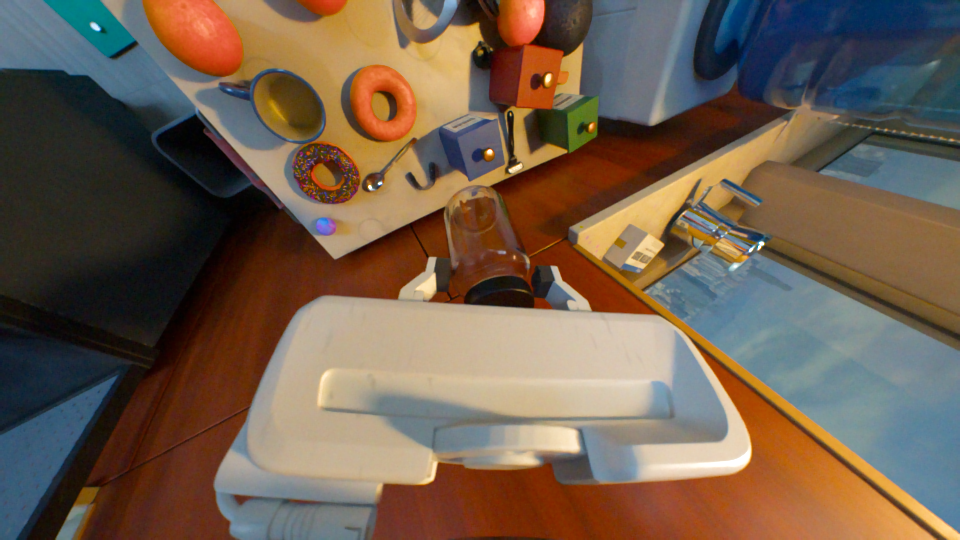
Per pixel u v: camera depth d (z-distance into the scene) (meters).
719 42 0.410
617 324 0.113
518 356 0.097
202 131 0.749
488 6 0.283
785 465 0.183
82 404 0.349
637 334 0.110
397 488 0.239
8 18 0.472
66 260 0.358
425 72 0.360
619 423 0.080
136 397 0.405
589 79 0.549
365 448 0.069
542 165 0.628
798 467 0.180
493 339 0.101
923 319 0.419
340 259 0.547
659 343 0.107
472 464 0.077
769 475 0.182
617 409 0.087
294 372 0.083
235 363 0.406
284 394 0.077
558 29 0.340
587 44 0.508
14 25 0.481
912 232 0.394
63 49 0.534
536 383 0.092
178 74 0.249
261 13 0.250
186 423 0.344
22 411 0.351
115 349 0.368
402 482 0.067
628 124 0.699
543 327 0.108
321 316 0.101
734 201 0.643
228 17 0.240
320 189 0.380
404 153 0.423
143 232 0.503
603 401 0.089
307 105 0.319
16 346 0.297
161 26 0.190
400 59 0.336
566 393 0.090
